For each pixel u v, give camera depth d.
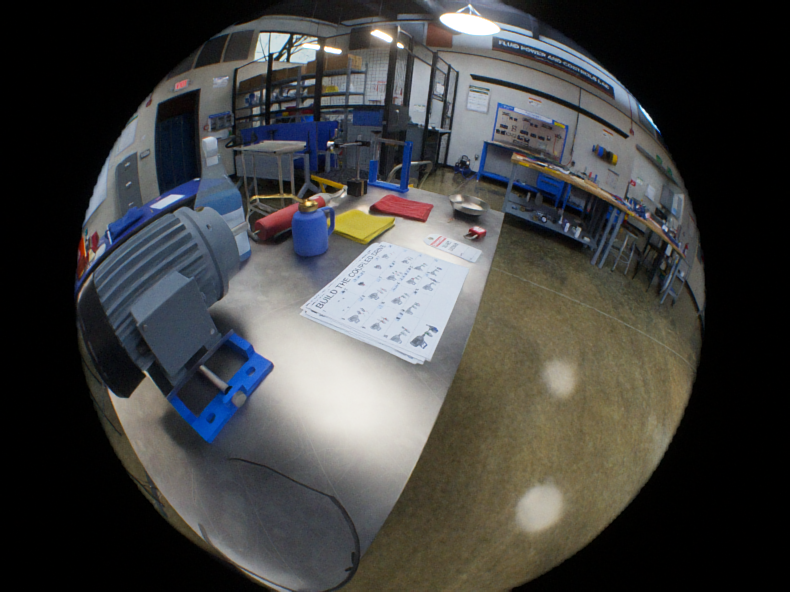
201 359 0.287
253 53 2.838
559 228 2.838
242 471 0.219
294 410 0.295
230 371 0.322
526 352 1.516
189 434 0.233
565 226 2.752
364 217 0.722
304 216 0.514
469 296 0.501
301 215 0.516
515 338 1.607
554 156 3.965
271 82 2.842
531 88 3.523
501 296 1.946
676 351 1.501
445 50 3.779
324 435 0.275
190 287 0.217
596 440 0.996
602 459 0.888
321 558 0.156
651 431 0.904
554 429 1.093
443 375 0.357
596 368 1.411
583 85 2.800
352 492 0.225
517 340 1.594
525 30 2.464
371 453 0.264
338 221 0.680
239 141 3.993
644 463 0.715
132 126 1.434
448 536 0.711
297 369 0.343
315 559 0.153
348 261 0.559
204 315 0.245
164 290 0.202
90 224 1.450
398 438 0.282
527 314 1.805
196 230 0.261
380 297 0.472
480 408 1.211
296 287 0.479
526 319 1.761
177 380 0.250
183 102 3.105
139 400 0.237
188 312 0.221
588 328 1.730
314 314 0.426
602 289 2.232
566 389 1.292
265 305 0.433
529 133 4.136
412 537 0.712
